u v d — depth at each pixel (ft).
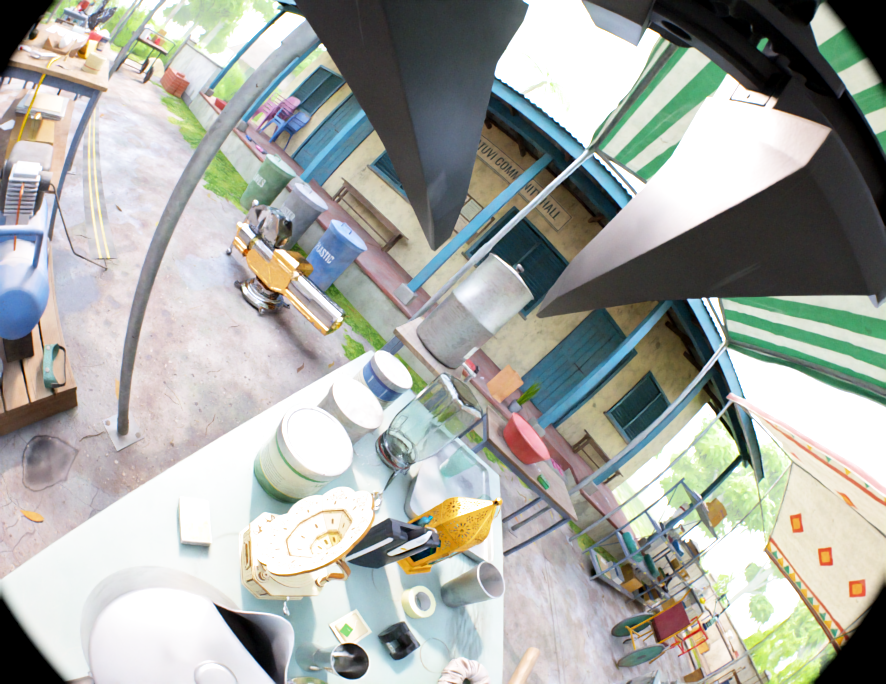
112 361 2.036
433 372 3.092
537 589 5.024
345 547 0.549
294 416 1.060
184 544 0.538
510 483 8.940
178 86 8.663
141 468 1.733
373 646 0.694
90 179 2.322
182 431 2.515
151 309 3.046
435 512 1.280
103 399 1.696
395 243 15.378
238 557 0.669
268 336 5.287
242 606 0.521
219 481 0.847
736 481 28.654
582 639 4.002
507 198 8.962
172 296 3.596
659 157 3.797
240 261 6.122
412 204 0.223
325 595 0.792
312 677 0.424
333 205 14.064
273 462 0.955
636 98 2.756
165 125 6.337
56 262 1.450
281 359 5.162
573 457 13.808
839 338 1.390
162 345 2.944
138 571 0.257
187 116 8.909
